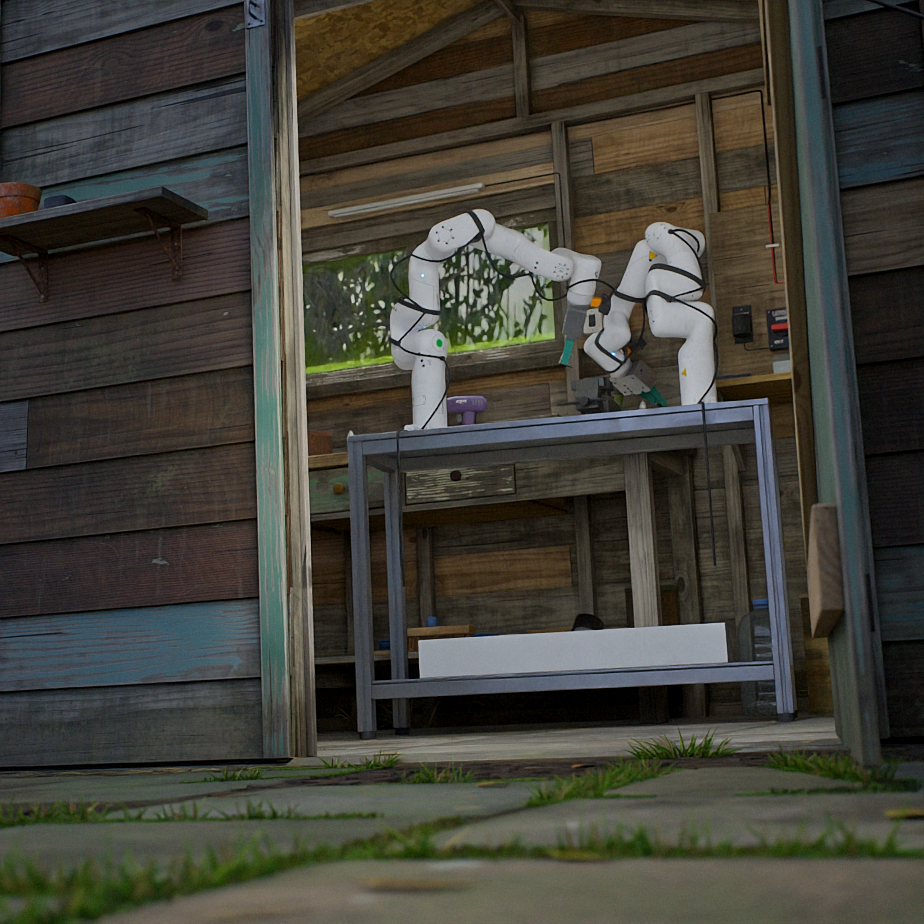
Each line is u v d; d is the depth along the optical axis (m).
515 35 5.148
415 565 5.083
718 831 0.998
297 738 2.532
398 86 5.359
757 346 4.662
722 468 4.717
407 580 5.091
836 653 1.747
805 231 1.582
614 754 2.271
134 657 2.659
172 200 2.596
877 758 1.268
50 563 2.761
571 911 0.667
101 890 0.738
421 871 0.849
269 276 2.638
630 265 4.276
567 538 4.890
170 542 2.666
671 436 4.111
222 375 2.671
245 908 0.729
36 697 2.736
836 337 1.328
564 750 2.323
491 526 4.995
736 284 4.715
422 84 5.321
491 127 5.138
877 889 0.689
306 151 5.474
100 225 2.705
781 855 0.830
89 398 2.777
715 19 4.811
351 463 3.972
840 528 1.305
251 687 2.565
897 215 2.238
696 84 4.867
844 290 2.239
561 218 4.991
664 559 4.751
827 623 1.616
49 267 2.854
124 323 2.768
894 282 2.229
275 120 2.694
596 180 5.009
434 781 1.727
